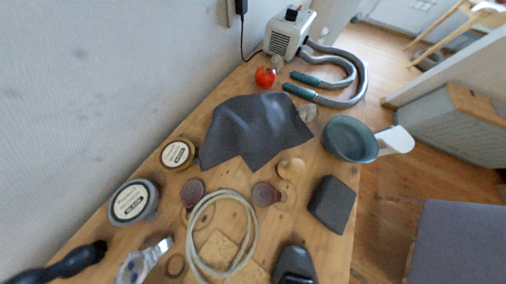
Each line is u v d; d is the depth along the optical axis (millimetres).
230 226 201
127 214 178
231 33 315
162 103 235
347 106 329
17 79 98
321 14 1050
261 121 270
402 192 959
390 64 1851
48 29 99
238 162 251
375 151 231
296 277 158
